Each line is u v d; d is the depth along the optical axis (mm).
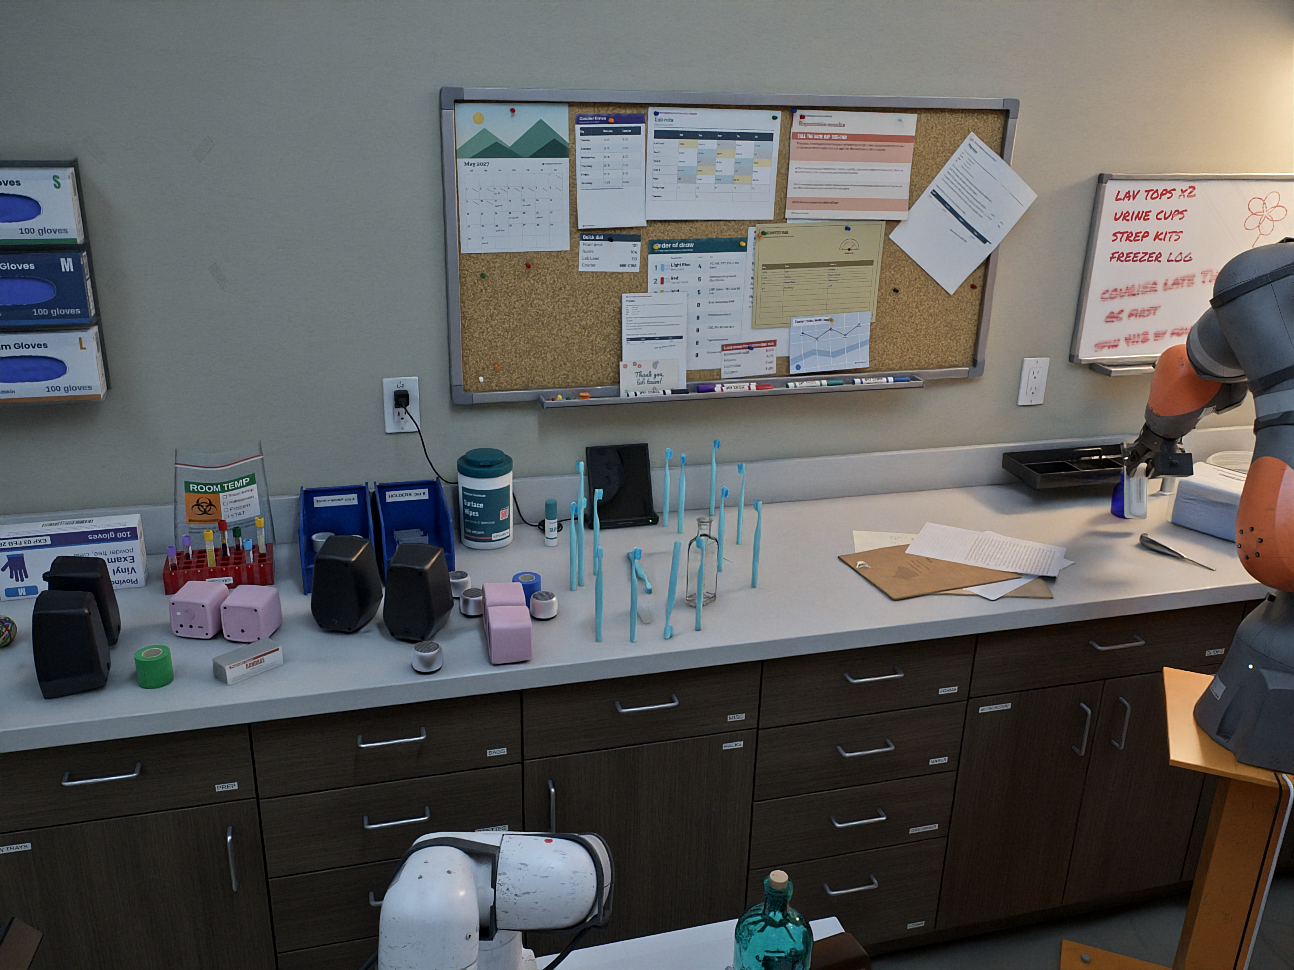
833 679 2075
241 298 2131
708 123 2247
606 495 2423
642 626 2008
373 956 963
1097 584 2224
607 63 2166
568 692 1927
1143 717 2332
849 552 2337
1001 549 2361
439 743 1892
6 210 1913
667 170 2257
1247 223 2684
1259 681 1842
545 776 1974
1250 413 2910
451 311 2221
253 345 2167
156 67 1960
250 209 2081
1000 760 2262
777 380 2471
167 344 2123
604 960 1401
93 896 1813
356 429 2279
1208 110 2566
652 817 2070
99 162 1987
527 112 2143
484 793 1951
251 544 2096
